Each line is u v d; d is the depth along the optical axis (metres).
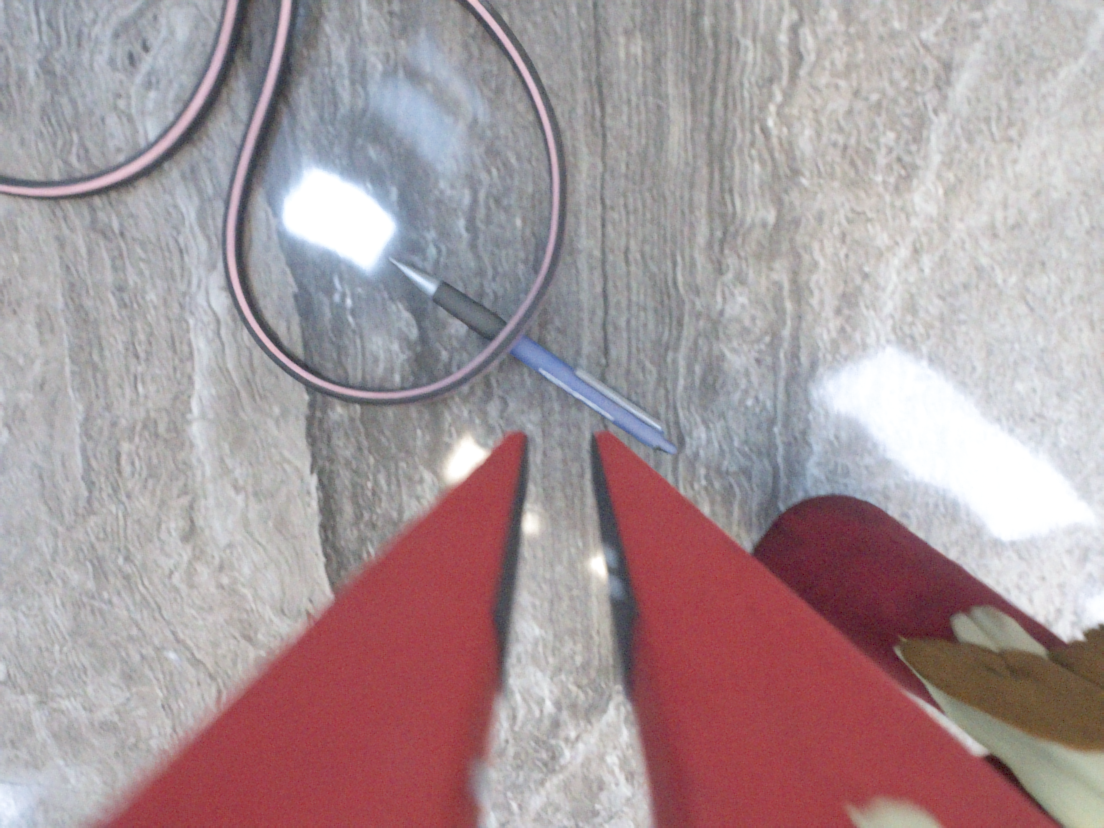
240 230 0.181
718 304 0.191
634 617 0.054
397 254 0.187
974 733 0.102
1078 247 0.190
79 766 0.217
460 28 0.175
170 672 0.211
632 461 0.094
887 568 0.156
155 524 0.201
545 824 0.226
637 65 0.178
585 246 0.187
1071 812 0.085
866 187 0.186
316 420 0.196
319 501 0.201
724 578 0.058
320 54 0.176
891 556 0.161
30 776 0.218
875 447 0.201
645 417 0.186
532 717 0.218
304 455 0.198
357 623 0.051
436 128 0.180
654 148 0.182
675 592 0.056
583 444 0.199
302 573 0.205
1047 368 0.198
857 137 0.183
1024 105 0.182
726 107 0.181
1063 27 0.178
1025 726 0.090
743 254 0.189
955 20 0.177
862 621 0.151
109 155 0.179
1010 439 0.202
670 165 0.183
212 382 0.193
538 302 0.176
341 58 0.176
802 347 0.195
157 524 0.201
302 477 0.199
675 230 0.187
